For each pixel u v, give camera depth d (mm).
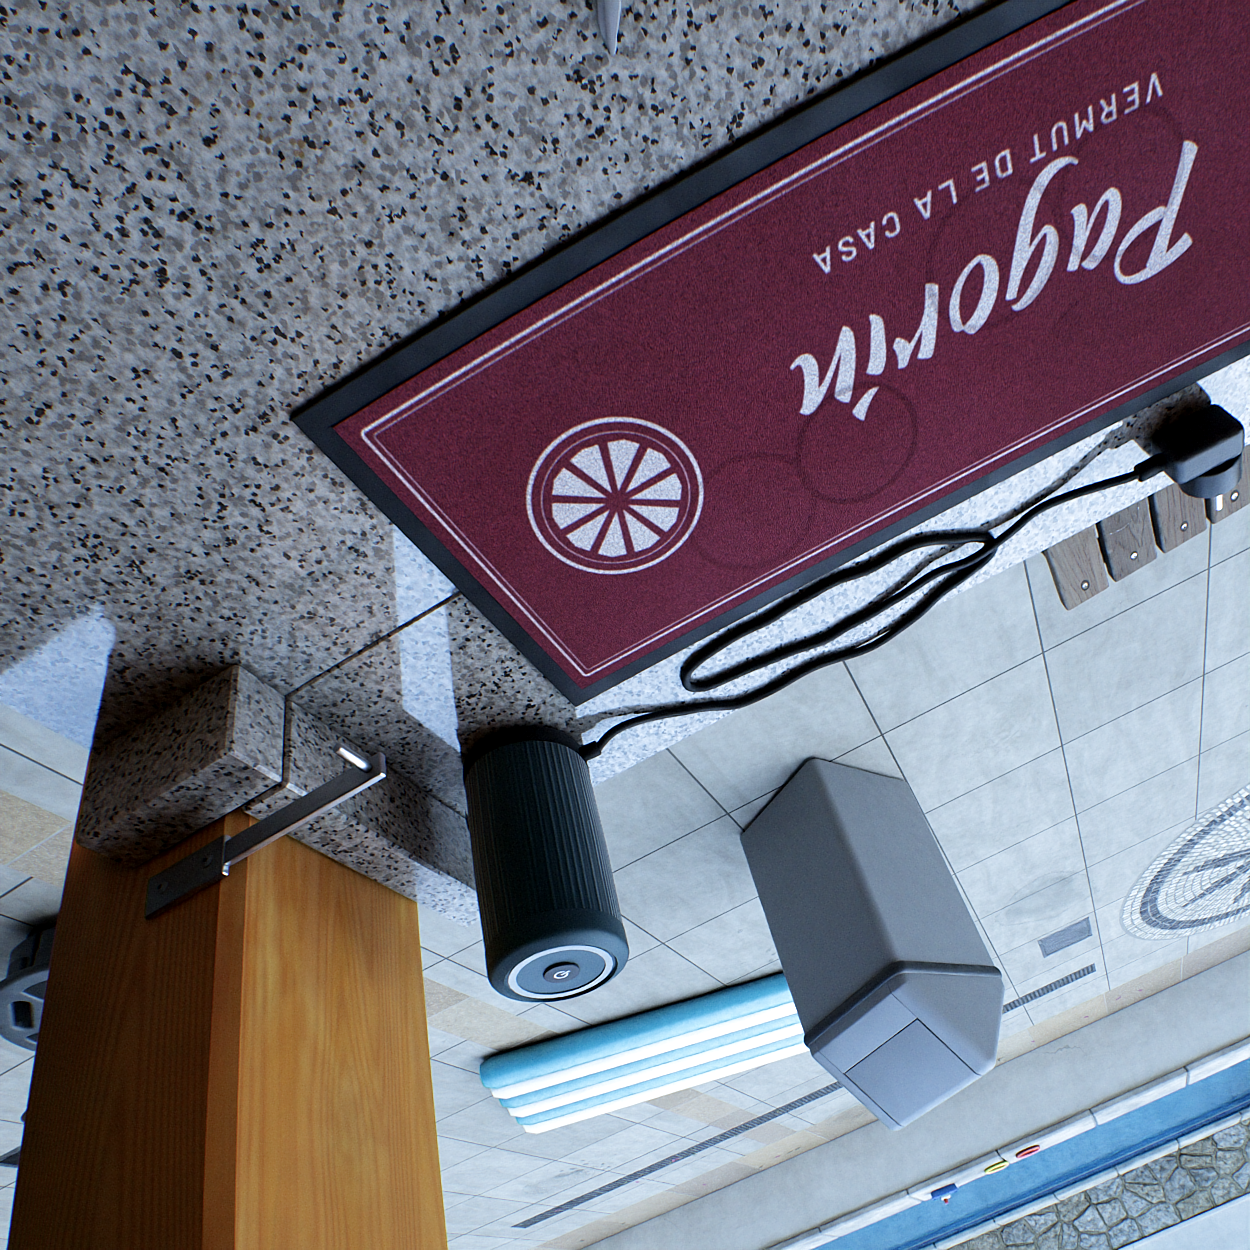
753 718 2020
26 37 239
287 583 413
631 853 2286
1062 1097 4964
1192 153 381
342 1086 420
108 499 355
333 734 487
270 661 443
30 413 320
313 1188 376
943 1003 1877
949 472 483
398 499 396
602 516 437
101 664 412
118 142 268
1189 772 2944
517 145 307
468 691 502
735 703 578
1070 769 2670
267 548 396
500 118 299
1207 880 3824
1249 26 344
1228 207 407
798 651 556
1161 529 992
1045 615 2060
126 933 426
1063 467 512
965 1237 7619
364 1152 413
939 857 2257
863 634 570
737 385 405
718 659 547
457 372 360
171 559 384
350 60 272
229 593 407
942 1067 1891
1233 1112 7284
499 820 494
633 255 346
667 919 2609
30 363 307
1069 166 370
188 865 424
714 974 2999
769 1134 4770
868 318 398
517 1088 2985
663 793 2132
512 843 483
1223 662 2469
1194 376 484
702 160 330
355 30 267
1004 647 2106
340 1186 390
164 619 406
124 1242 338
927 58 323
